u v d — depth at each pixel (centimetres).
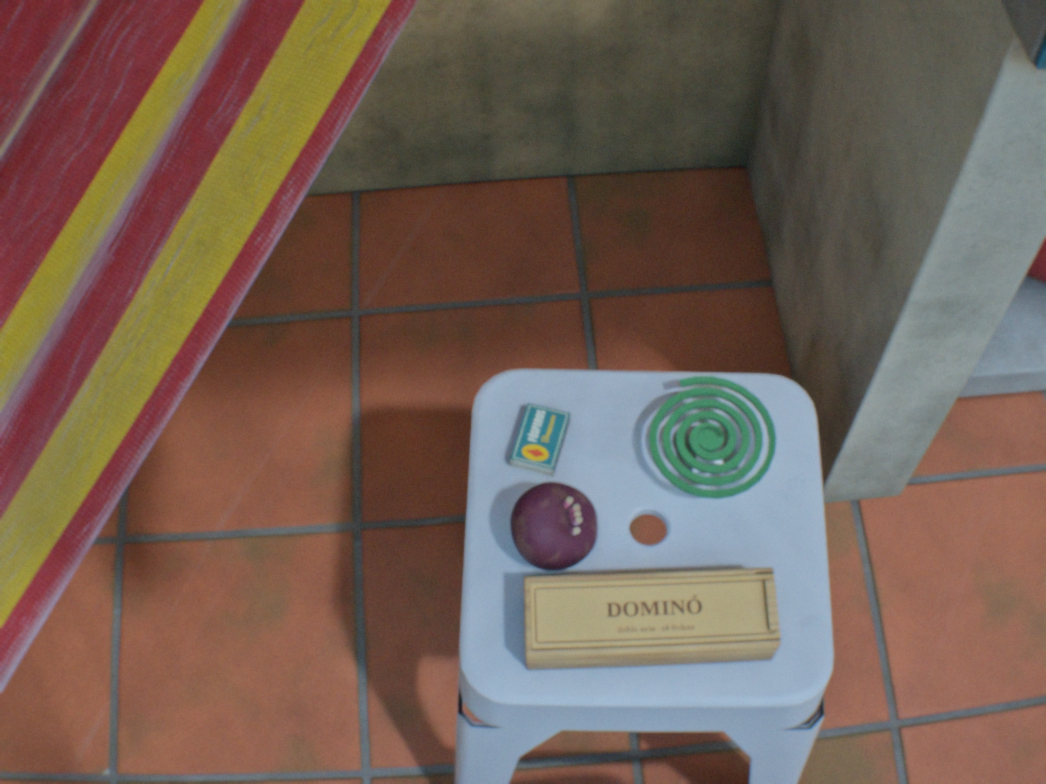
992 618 139.7
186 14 54.9
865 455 136.2
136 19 55.3
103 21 55.5
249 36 58.9
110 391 57.0
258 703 136.0
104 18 55.5
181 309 57.1
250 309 161.5
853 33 115.8
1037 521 145.6
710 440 99.3
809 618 94.9
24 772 131.3
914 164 102.8
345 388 155.7
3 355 54.0
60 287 54.9
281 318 161.0
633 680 92.7
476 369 156.8
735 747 133.5
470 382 155.9
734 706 92.4
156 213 59.0
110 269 58.9
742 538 98.2
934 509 146.7
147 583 143.0
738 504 99.6
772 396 104.4
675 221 167.7
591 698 92.3
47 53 51.2
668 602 91.5
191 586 142.9
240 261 57.1
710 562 97.3
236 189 58.0
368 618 141.1
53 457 56.9
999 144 89.1
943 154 95.6
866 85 113.8
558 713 94.3
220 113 59.0
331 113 57.8
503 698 92.6
